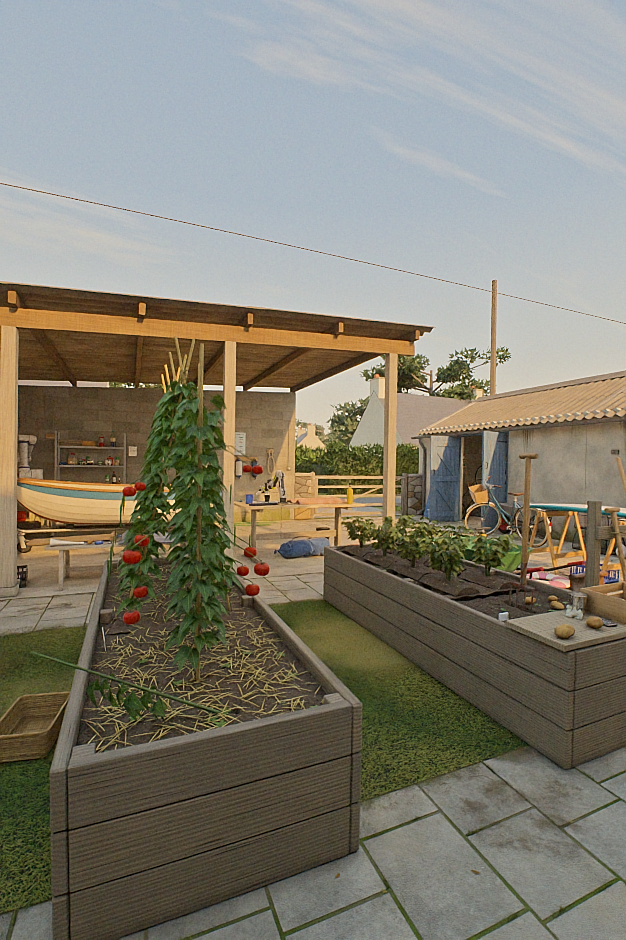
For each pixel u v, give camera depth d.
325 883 1.337
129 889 1.165
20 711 2.232
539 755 1.960
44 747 1.877
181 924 1.203
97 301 4.440
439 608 2.638
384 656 2.983
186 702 1.408
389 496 5.777
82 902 1.120
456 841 1.497
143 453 8.937
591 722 1.913
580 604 2.225
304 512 10.378
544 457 8.249
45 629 3.339
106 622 2.281
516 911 1.253
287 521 9.998
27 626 3.392
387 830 1.548
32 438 7.415
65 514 5.926
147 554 2.398
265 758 1.314
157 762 1.190
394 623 3.086
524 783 1.782
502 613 2.394
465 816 1.608
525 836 1.518
